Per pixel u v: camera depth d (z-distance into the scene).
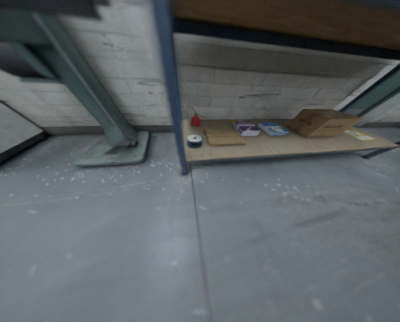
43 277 0.364
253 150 0.672
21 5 0.281
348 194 0.695
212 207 0.578
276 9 0.351
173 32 0.517
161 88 0.792
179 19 0.486
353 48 0.673
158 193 0.620
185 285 0.370
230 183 0.704
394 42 0.573
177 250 0.437
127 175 0.702
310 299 0.363
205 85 0.817
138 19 0.523
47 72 0.483
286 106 1.090
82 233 0.460
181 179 0.704
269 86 0.893
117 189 0.623
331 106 1.176
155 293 0.353
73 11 0.298
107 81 0.712
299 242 0.483
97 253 0.416
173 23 0.493
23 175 0.656
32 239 0.436
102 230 0.472
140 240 0.454
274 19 0.422
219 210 0.568
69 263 0.392
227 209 0.575
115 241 0.447
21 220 0.482
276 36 0.578
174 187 0.656
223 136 0.740
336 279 0.403
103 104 0.647
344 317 0.340
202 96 0.885
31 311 0.315
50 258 0.399
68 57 0.466
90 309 0.324
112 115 0.713
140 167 0.761
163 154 0.882
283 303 0.354
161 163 0.803
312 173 0.820
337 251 0.467
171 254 0.427
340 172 0.848
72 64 0.486
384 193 0.718
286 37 0.587
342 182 0.770
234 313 0.334
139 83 0.746
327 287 0.386
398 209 0.636
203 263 0.413
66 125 0.932
